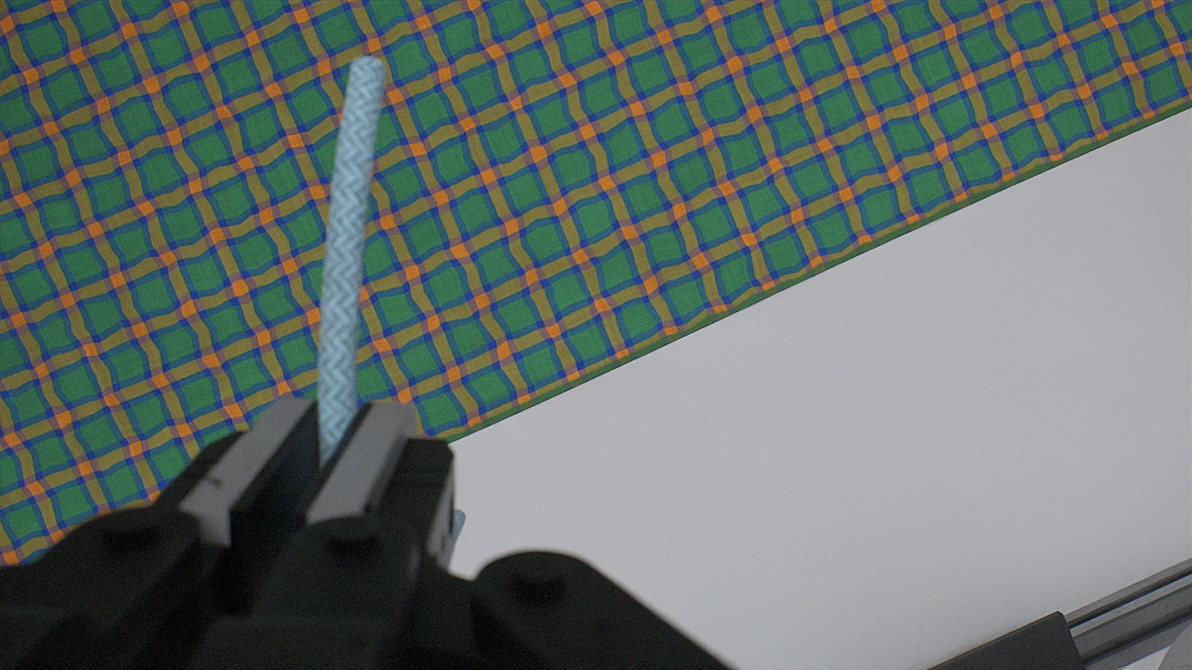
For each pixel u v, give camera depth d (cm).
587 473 57.2
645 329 56.9
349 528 9.0
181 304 56.0
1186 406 58.2
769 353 57.3
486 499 57.0
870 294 57.4
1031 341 57.8
